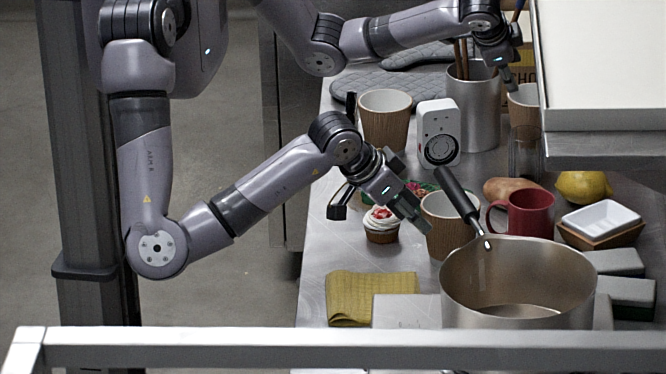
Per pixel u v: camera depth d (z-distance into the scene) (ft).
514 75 12.555
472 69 12.311
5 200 17.976
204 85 10.250
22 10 21.591
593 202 11.508
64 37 10.317
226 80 20.090
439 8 11.032
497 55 11.223
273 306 16.238
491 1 10.918
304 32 11.268
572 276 9.865
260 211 9.514
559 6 9.827
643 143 8.610
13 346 5.171
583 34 9.522
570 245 11.195
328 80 13.205
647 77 9.083
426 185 11.695
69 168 10.707
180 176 18.288
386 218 11.225
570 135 8.697
